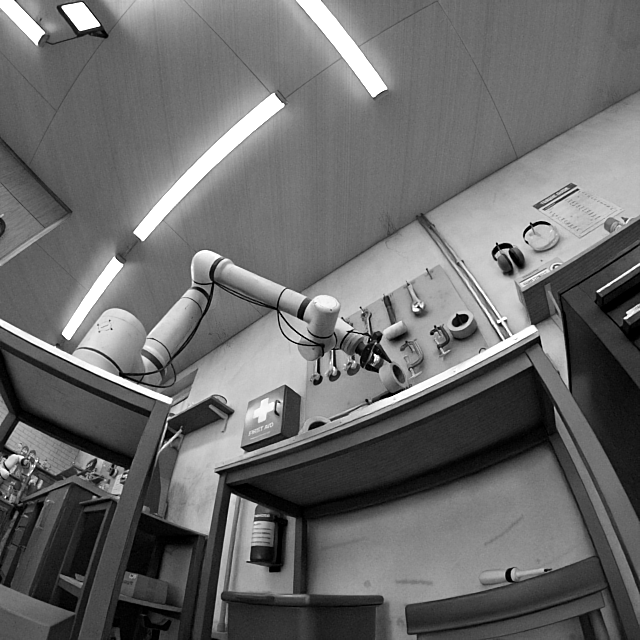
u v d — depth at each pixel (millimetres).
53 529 1083
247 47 1428
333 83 1582
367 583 785
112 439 666
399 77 1539
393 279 1835
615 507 283
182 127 1723
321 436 753
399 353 1373
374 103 1653
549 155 1578
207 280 1267
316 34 1388
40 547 1035
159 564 1367
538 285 918
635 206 942
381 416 693
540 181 1494
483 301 1279
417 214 2116
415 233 2017
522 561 575
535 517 633
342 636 484
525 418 734
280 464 801
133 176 1905
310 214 2135
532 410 711
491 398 664
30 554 1075
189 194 2020
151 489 1413
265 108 1636
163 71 1477
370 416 701
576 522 549
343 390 1444
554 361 889
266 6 1270
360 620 545
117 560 312
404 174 1939
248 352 2417
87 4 1106
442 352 1170
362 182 1986
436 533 785
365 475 906
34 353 450
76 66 1356
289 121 1734
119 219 2106
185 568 1248
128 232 2179
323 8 1252
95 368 509
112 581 287
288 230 2212
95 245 2233
